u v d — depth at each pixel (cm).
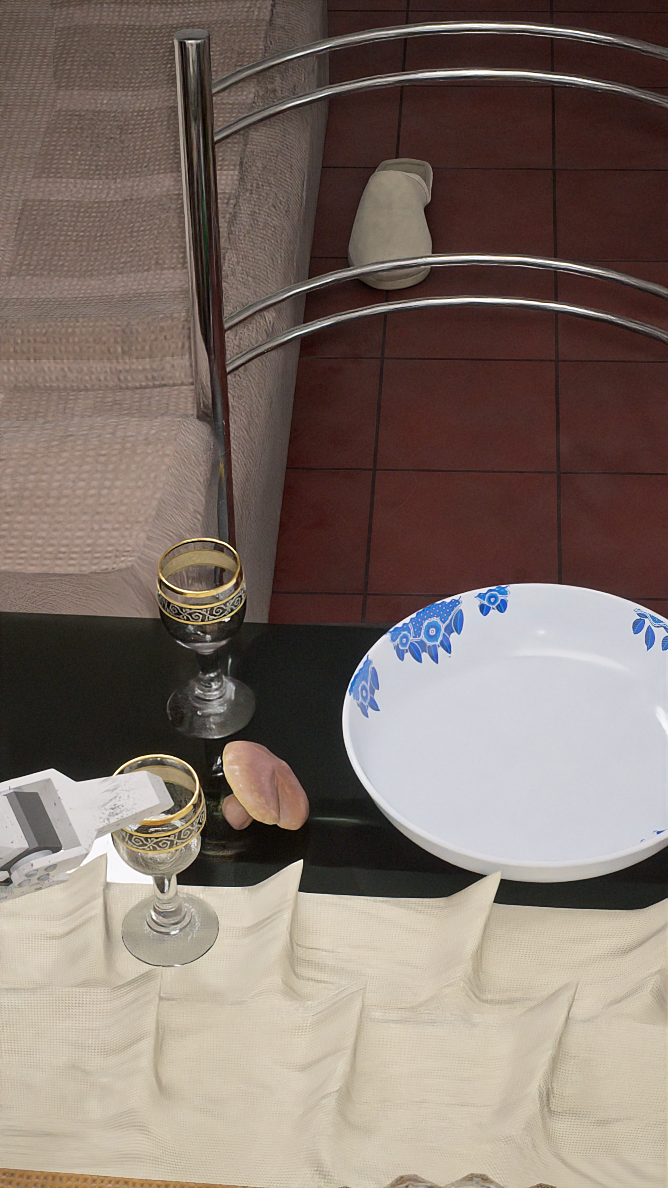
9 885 110.5
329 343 283.6
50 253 220.2
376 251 288.6
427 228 293.2
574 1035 116.3
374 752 129.1
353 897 124.1
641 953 119.3
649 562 254.2
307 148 234.9
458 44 332.7
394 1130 113.5
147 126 234.5
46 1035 117.8
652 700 132.0
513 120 318.0
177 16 249.6
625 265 293.3
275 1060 116.4
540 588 134.4
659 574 252.8
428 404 274.7
